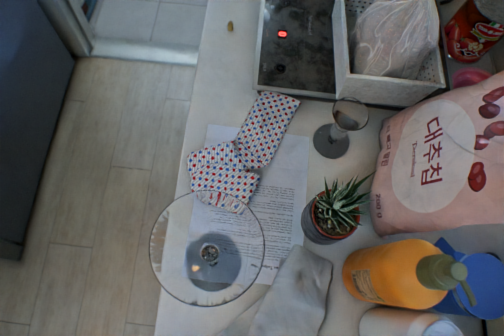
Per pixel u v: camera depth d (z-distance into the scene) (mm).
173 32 1726
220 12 697
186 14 1767
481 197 395
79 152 1493
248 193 556
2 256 1197
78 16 1472
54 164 1469
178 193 570
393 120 567
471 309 436
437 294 371
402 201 488
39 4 1337
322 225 501
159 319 506
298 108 633
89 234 1382
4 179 1174
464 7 621
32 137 1321
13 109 1184
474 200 402
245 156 582
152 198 1446
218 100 630
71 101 1571
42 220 1389
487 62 696
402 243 400
